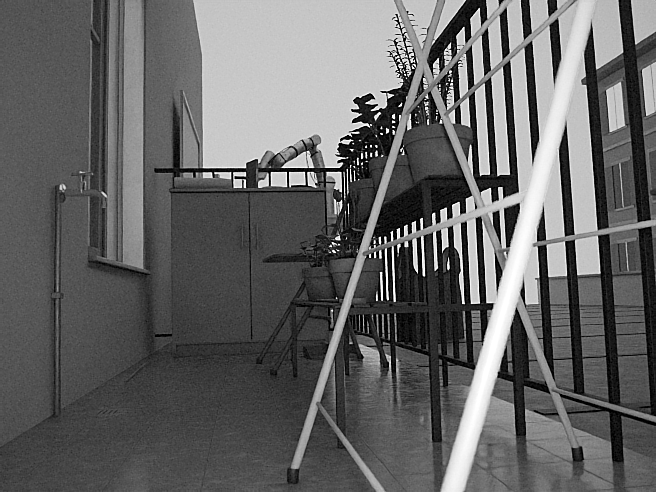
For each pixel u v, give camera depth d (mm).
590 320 5229
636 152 931
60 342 1578
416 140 1371
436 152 1353
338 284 1387
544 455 1049
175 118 4736
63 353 1676
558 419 1343
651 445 1090
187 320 3099
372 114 1762
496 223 1468
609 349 1010
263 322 3149
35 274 1460
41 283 1503
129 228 3159
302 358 2829
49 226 1575
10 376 1285
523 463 1006
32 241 1442
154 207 3516
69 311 1744
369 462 1046
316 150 5452
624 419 1314
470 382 1938
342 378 1163
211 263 3142
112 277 2339
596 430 1225
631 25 950
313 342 3186
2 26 1267
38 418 1455
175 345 3080
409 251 2226
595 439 1144
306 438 949
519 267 390
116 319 2398
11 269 1305
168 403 1699
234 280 3150
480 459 1041
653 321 905
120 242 3146
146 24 3288
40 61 1515
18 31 1361
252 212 3196
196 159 5900
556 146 403
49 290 1565
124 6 3255
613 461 994
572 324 1125
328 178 5364
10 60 1312
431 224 1216
